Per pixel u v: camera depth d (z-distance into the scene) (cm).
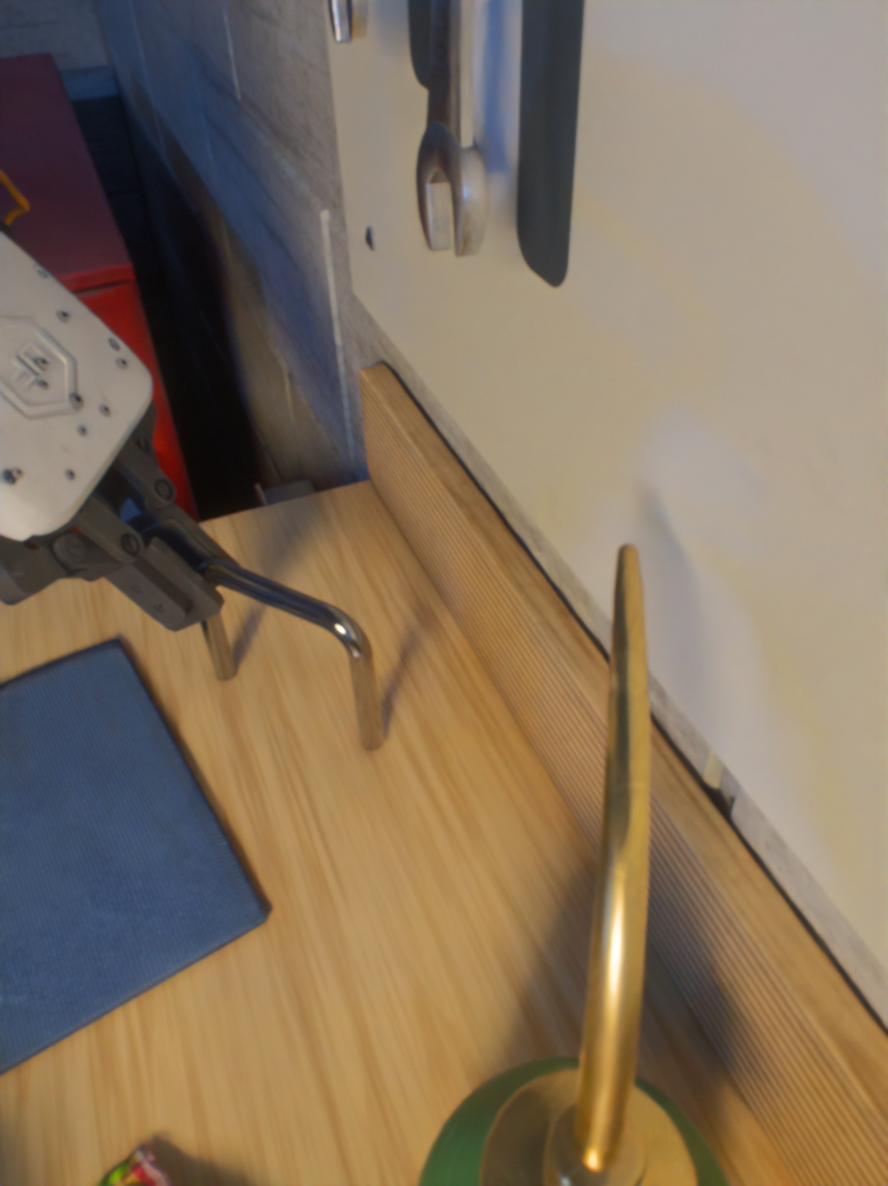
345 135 37.3
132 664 41.9
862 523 15.8
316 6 43.4
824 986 23.7
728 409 18.5
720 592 20.6
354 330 54.1
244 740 38.9
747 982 25.7
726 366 18.1
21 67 119.5
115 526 34.1
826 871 19.8
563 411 25.6
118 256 73.2
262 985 31.1
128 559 34.3
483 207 20.8
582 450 25.1
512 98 23.3
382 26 30.2
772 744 20.4
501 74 23.5
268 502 79.2
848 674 17.3
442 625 43.8
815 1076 23.5
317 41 44.8
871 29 12.9
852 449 15.6
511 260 26.0
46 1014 30.1
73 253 73.9
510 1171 17.9
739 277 17.0
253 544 48.6
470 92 20.0
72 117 102.1
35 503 30.0
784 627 18.8
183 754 38.5
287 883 33.9
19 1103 28.6
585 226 21.7
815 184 14.7
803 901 25.3
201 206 102.4
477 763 37.8
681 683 23.5
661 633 23.8
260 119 61.5
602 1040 15.2
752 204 16.2
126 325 75.1
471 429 33.0
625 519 23.9
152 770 37.2
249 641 43.3
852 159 13.9
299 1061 29.3
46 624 44.4
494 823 35.6
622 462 23.2
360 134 35.5
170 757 37.8
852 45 13.3
